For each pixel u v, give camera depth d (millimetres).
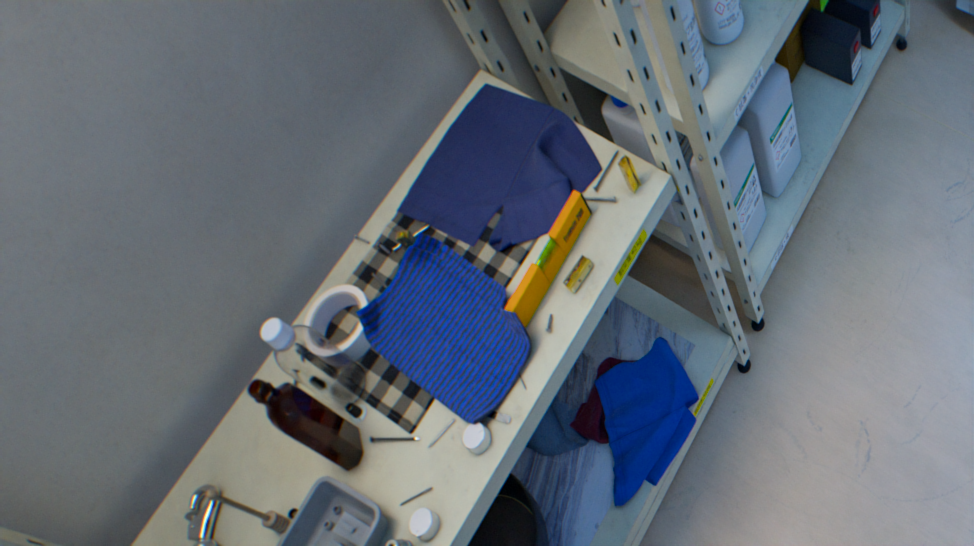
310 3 937
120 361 871
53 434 832
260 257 984
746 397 1614
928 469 1556
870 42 1761
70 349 822
